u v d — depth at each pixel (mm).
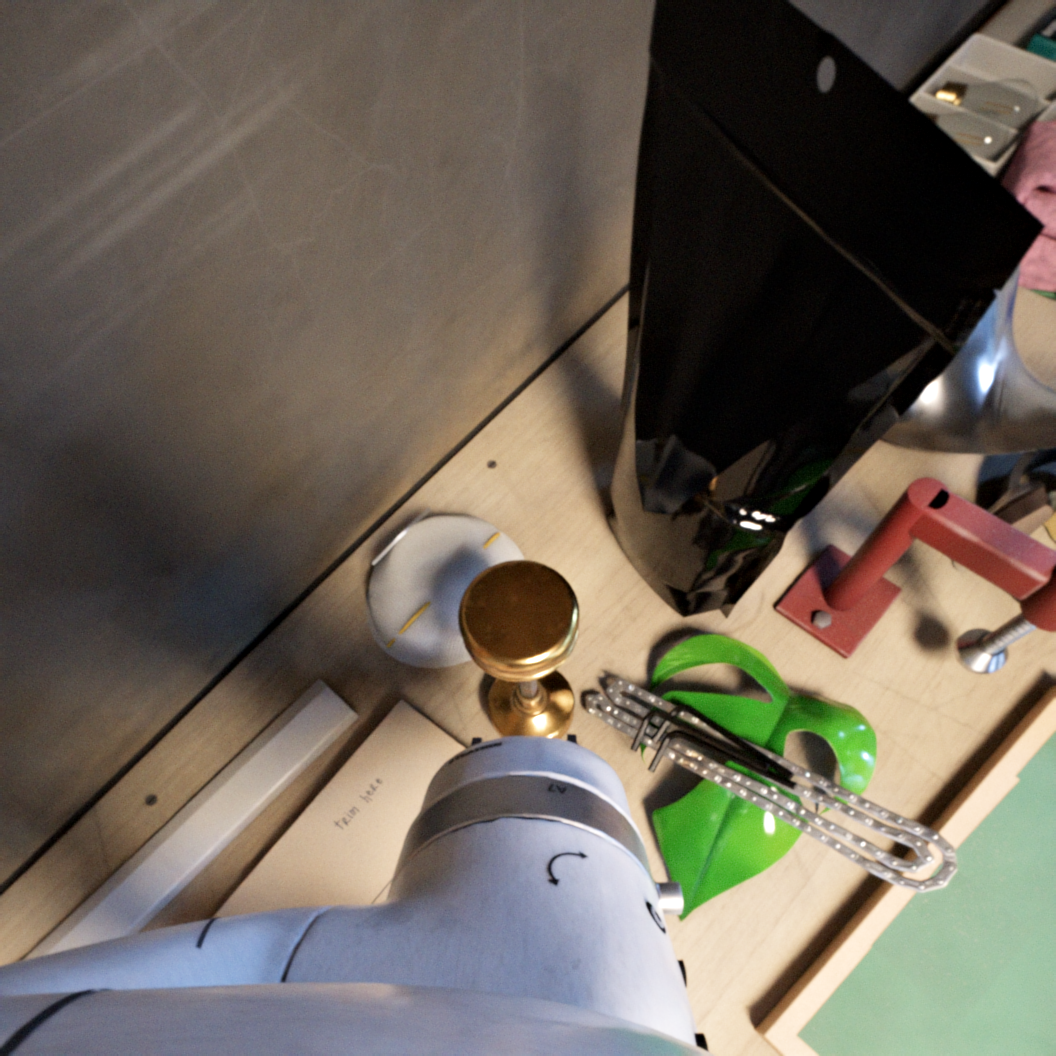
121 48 208
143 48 212
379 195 305
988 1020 327
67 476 278
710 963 363
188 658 408
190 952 101
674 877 368
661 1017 106
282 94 249
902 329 207
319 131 267
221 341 292
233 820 398
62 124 208
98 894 394
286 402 340
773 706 363
